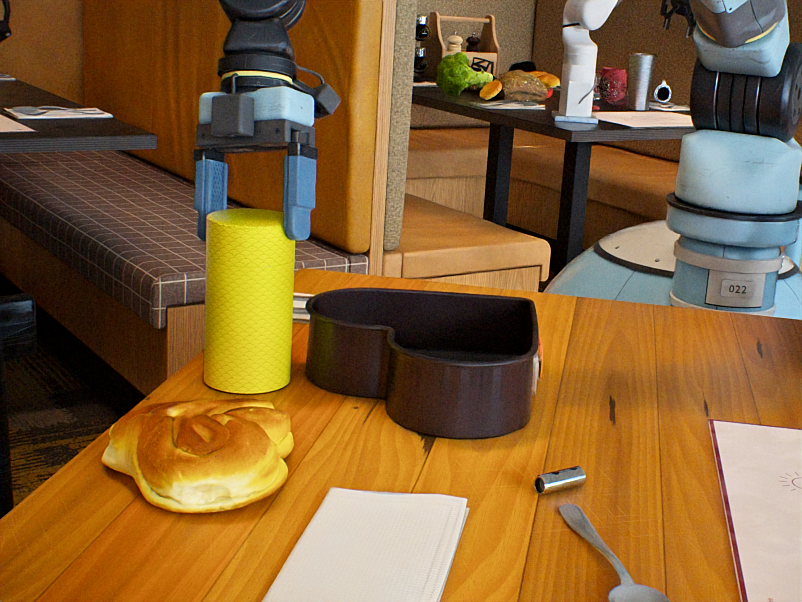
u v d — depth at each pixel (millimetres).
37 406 2877
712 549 830
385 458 938
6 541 760
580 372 1183
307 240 2946
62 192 3252
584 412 1074
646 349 1275
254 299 1028
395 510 840
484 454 962
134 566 743
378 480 897
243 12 1025
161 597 710
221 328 1036
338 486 881
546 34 5245
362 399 1061
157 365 2606
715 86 1525
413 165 4530
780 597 767
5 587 706
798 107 1564
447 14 5022
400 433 991
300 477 891
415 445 968
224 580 736
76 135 2364
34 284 3298
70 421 2804
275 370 1057
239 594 721
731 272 1560
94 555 752
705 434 1045
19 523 785
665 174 4449
